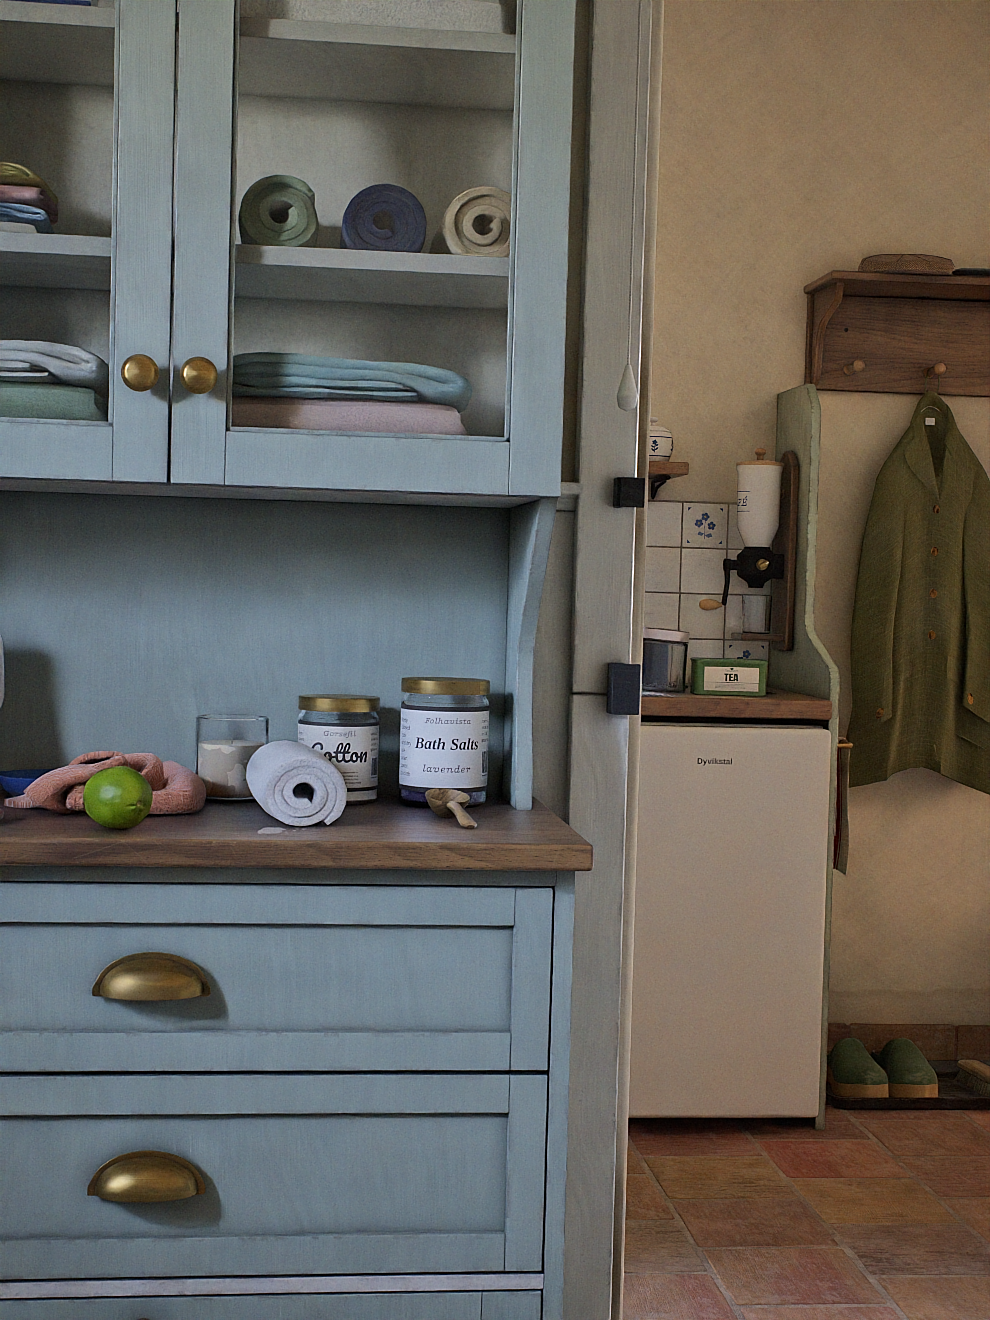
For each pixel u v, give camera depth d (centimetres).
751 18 445.7
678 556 447.9
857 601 445.9
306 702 200.1
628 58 209.4
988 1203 361.0
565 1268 214.4
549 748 213.5
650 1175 371.7
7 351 183.5
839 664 454.7
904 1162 385.2
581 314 211.3
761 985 397.4
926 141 451.6
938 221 452.8
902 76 450.3
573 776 212.1
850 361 449.7
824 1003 404.8
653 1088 395.7
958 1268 325.7
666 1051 395.7
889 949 459.1
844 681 455.0
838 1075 430.8
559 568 212.7
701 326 447.4
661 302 446.1
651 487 445.7
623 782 212.8
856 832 457.0
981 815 460.3
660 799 393.3
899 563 442.4
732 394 449.0
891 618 442.5
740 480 432.7
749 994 397.2
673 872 394.3
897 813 457.9
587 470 210.8
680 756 393.4
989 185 453.8
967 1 451.3
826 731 397.1
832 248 450.2
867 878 457.8
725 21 445.0
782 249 448.8
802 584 424.5
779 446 446.8
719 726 397.7
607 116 209.4
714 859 395.1
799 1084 399.3
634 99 209.7
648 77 209.9
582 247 211.7
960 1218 352.1
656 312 446.1
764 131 447.1
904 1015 460.2
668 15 443.4
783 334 449.7
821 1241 336.6
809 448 421.6
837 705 402.4
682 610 448.6
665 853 393.9
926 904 459.7
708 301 447.4
